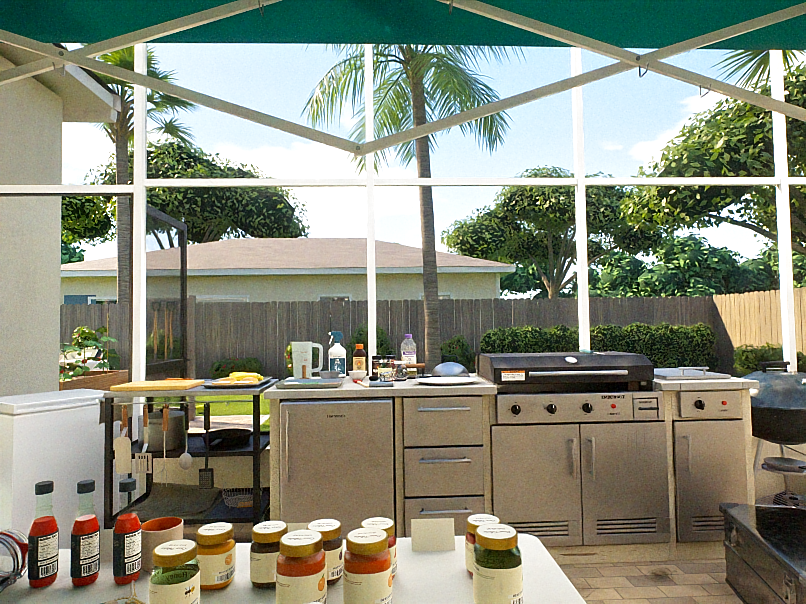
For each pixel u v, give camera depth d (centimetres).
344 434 250.7
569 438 259.8
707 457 262.6
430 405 257.4
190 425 649.9
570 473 259.1
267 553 92.4
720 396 264.0
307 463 249.3
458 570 98.5
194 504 282.2
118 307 1130.0
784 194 349.5
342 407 251.2
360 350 313.6
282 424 249.6
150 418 271.2
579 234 342.0
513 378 264.6
